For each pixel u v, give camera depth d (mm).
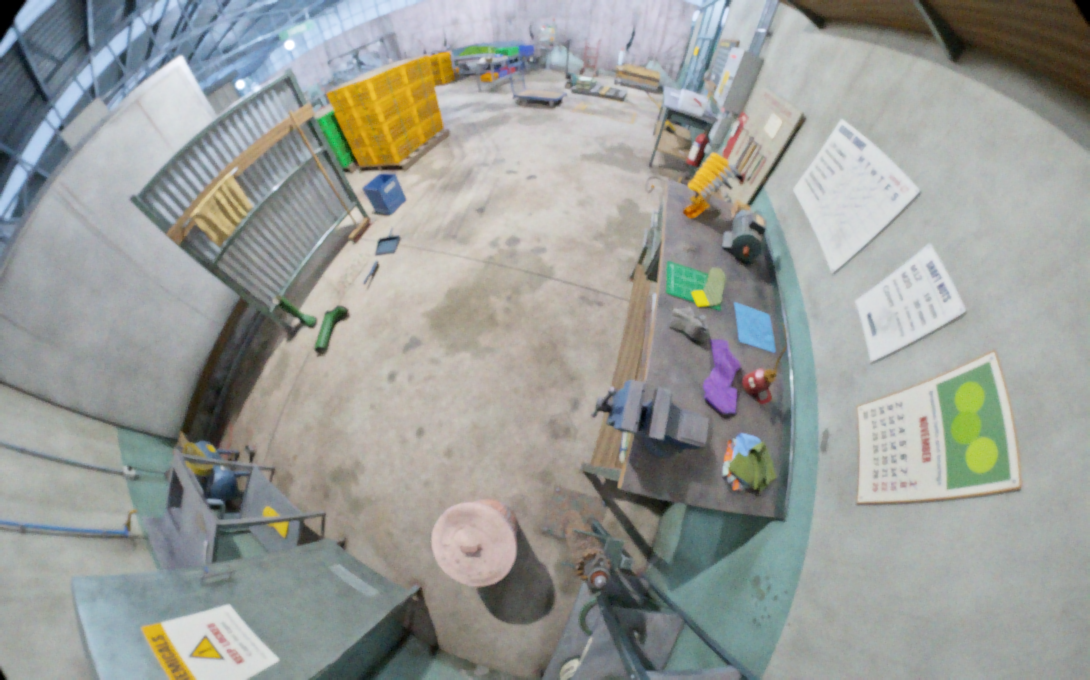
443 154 2877
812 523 450
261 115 748
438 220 2288
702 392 759
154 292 613
